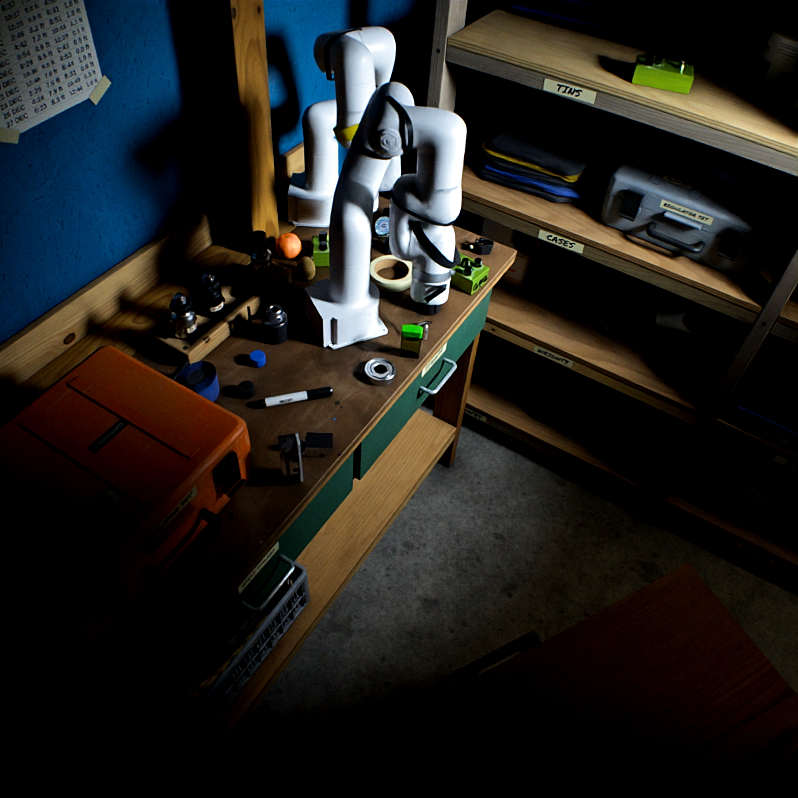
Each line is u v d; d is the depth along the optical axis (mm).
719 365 1928
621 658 1084
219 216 1620
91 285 1343
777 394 1858
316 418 1263
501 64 1506
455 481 2255
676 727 1013
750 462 2189
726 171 1661
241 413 1261
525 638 1165
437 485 2240
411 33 1996
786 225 1771
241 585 1143
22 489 959
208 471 1020
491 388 2352
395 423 1497
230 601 1133
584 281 2149
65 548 904
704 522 2043
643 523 2182
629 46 1571
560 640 1100
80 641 914
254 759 1652
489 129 2034
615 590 2018
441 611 1948
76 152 1189
